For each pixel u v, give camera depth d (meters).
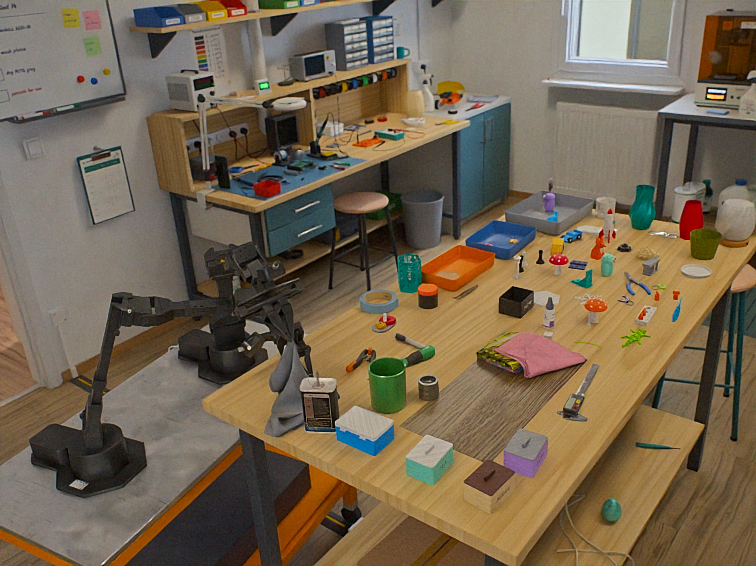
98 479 1.684
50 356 3.351
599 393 1.586
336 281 4.302
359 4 4.471
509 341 1.749
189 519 2.116
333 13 4.311
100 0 3.157
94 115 3.266
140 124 3.461
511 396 1.592
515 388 1.619
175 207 3.652
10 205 3.047
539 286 2.076
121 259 3.548
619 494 2.260
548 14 4.812
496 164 5.099
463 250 2.277
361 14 4.506
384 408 1.553
